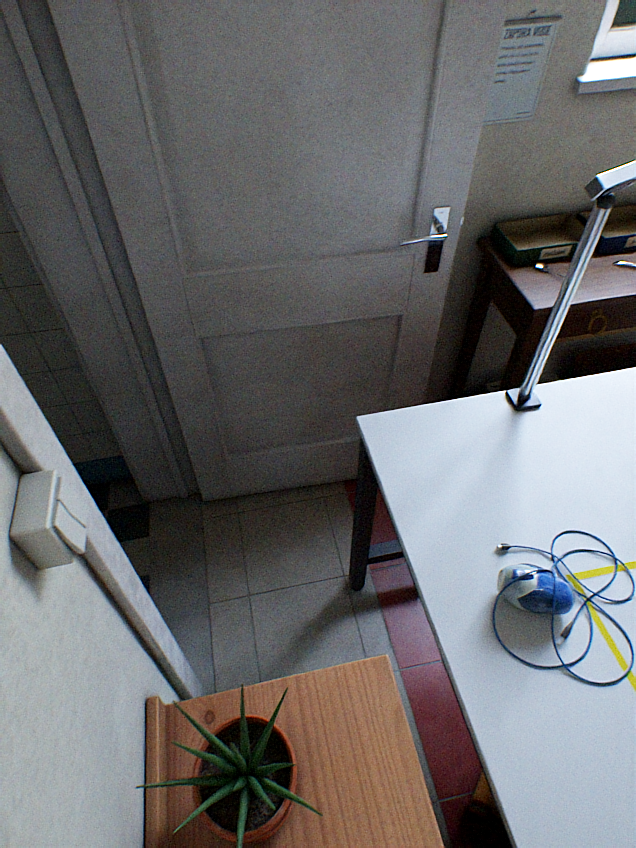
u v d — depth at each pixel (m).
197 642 1.701
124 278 1.344
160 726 0.784
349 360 1.627
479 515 1.039
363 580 1.756
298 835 0.731
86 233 1.231
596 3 1.236
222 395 1.648
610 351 2.076
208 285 1.345
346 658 1.666
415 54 1.053
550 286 1.449
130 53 0.969
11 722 0.415
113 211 1.218
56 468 0.540
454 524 1.027
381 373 1.693
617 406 1.224
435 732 1.533
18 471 0.495
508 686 0.838
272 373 1.612
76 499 0.522
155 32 0.958
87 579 0.632
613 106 1.419
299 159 1.160
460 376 2.003
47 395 1.729
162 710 0.811
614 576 0.951
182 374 1.547
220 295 1.373
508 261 1.531
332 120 1.114
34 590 0.489
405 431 1.181
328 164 1.178
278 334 1.510
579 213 1.608
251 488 2.028
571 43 1.285
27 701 0.445
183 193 1.173
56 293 1.337
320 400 1.737
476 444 1.155
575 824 0.728
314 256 1.347
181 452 1.876
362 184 1.225
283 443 1.873
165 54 0.984
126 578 0.734
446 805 1.424
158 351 1.471
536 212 1.606
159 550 1.913
